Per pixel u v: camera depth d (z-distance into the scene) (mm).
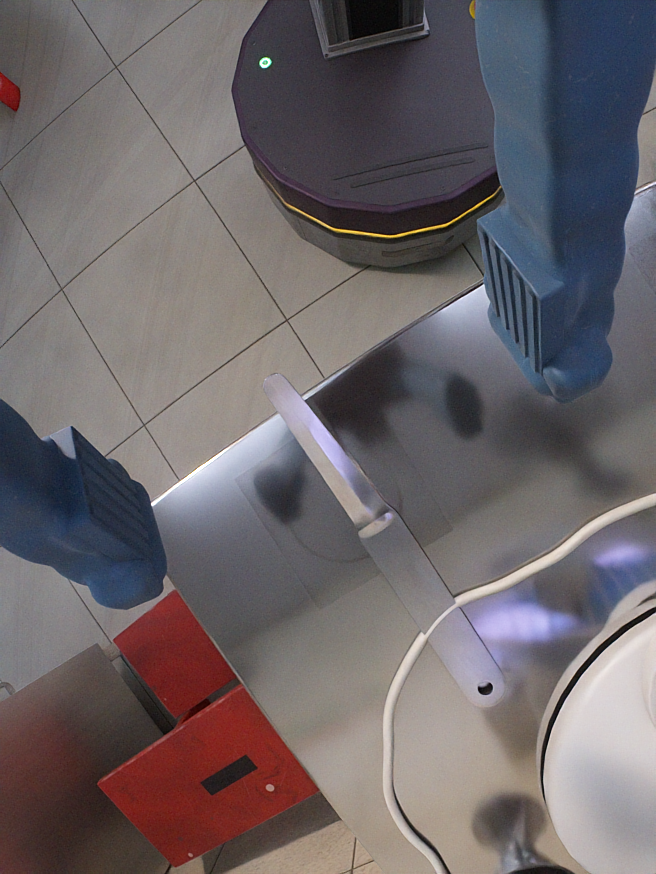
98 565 111
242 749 636
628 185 64
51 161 938
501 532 207
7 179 951
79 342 1026
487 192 728
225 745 637
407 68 643
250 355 1008
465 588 213
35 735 756
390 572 209
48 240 979
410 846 243
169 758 649
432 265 943
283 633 224
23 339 1033
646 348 186
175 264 977
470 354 193
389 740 226
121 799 673
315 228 823
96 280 994
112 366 1033
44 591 1160
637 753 196
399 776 235
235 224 952
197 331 1005
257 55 651
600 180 62
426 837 241
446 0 611
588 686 205
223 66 872
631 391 190
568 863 239
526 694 221
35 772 717
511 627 215
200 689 900
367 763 234
